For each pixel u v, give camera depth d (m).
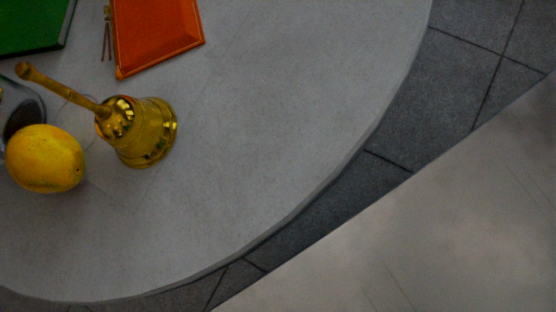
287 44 0.291
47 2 0.363
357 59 0.274
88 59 0.342
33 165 0.261
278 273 0.264
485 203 0.240
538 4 0.753
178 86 0.307
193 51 0.312
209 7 0.318
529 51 0.738
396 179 0.753
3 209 0.330
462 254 0.237
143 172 0.298
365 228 0.256
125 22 0.331
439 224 0.245
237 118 0.287
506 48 0.752
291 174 0.267
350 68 0.274
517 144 0.242
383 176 0.760
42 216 0.315
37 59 0.362
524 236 0.229
